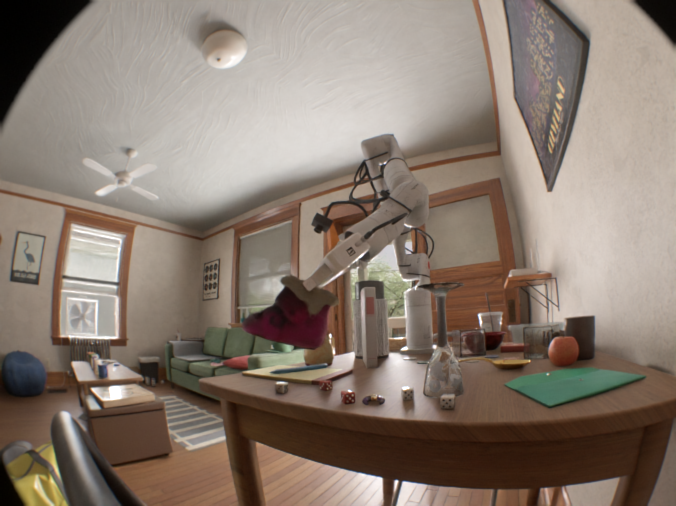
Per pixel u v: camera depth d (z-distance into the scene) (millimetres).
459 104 1762
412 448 299
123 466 919
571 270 790
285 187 3131
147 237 3302
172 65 1064
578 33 228
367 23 1055
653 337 284
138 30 654
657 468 137
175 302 3741
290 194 3330
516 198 1868
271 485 1124
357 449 333
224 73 1297
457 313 2139
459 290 2157
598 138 377
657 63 96
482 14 793
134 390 1247
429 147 2409
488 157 2236
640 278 330
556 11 240
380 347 808
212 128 1854
